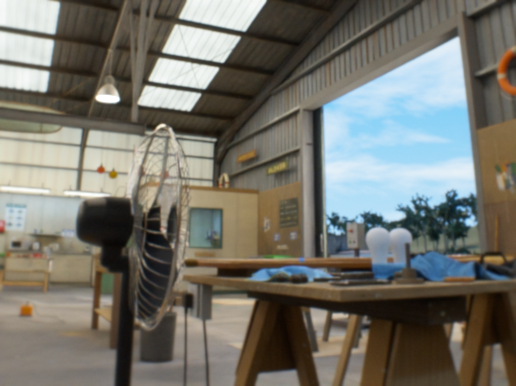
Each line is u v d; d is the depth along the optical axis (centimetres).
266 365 139.3
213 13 1075.8
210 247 1184.1
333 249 1513.6
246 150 1440.5
